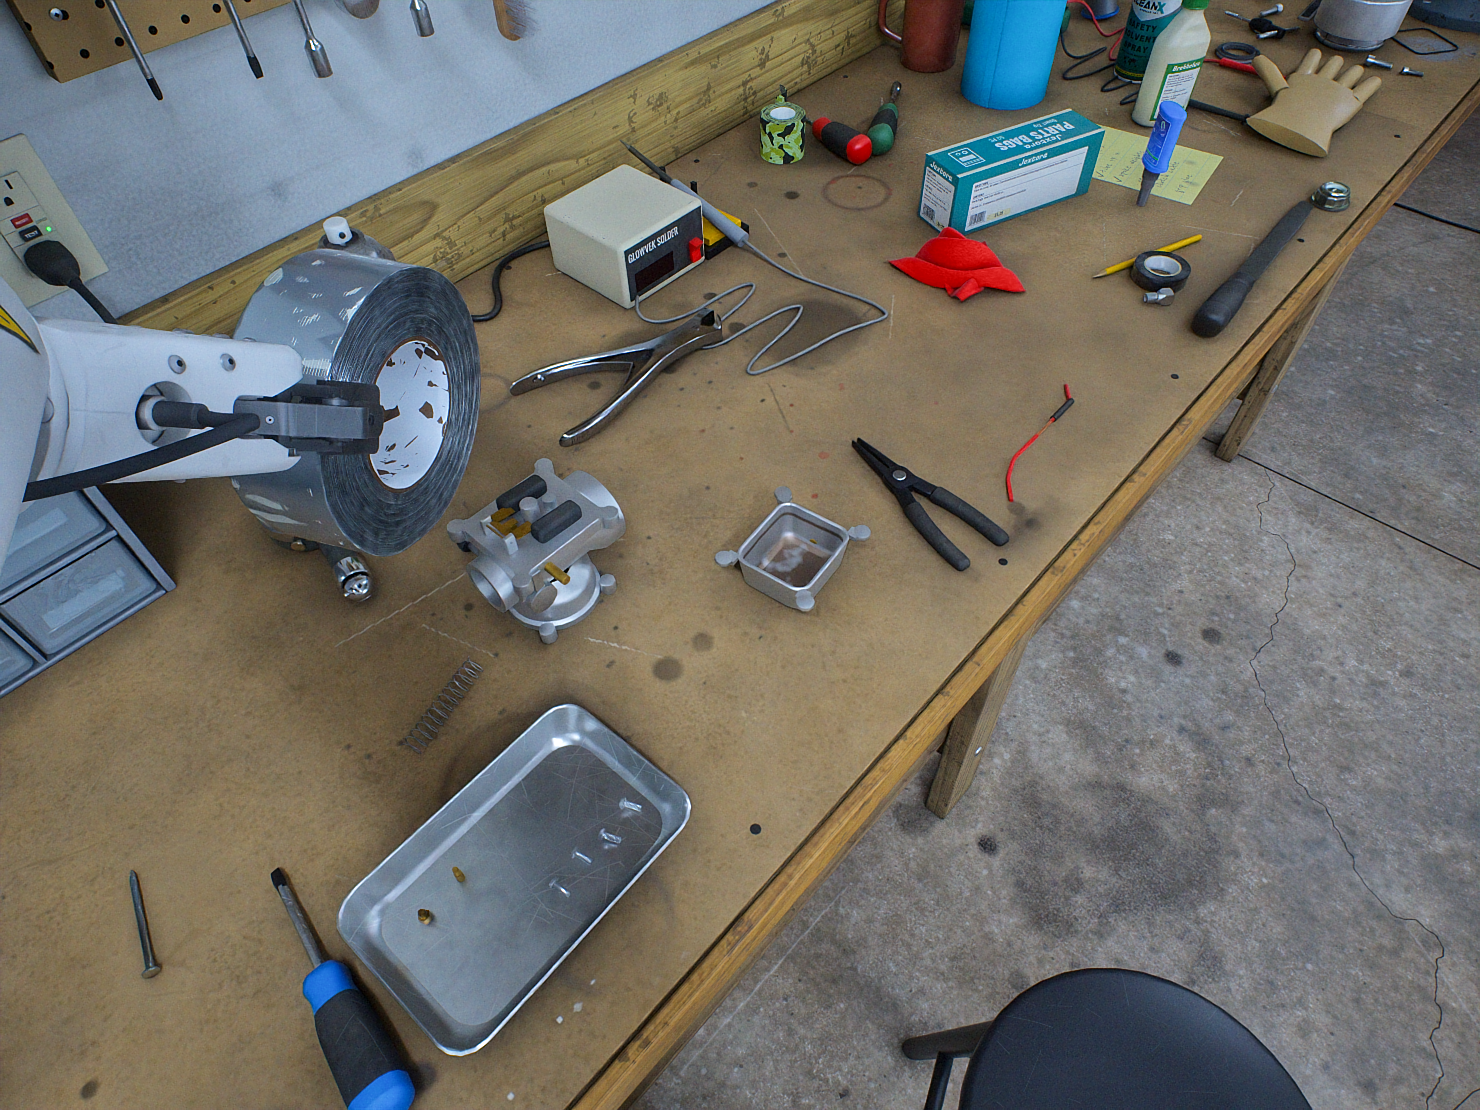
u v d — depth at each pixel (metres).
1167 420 0.844
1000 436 0.837
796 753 0.645
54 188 0.703
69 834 0.622
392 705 0.678
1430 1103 1.275
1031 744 1.631
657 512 0.790
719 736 0.655
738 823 0.614
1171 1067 0.767
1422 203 2.672
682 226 0.960
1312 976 1.380
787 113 1.140
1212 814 1.542
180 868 0.605
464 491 0.812
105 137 0.715
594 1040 0.534
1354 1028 1.335
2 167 0.673
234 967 0.565
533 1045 0.534
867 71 1.303
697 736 0.655
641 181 0.988
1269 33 1.311
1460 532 1.905
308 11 0.776
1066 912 1.448
